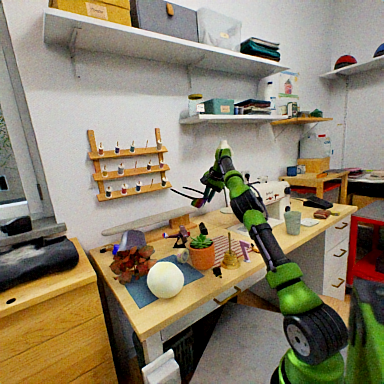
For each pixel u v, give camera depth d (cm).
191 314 67.8
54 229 93.8
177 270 66.1
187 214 122.6
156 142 121.0
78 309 68.5
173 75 122.0
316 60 204.5
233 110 129.1
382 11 183.8
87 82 98.2
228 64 129.8
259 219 54.7
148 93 115.1
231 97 149.0
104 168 101.1
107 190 102.0
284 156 194.2
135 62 109.2
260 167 176.6
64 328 66.8
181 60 117.6
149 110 116.6
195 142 136.0
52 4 79.3
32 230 92.1
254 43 128.7
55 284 64.8
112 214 112.3
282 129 187.3
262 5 154.9
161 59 114.0
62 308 65.7
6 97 94.8
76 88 96.1
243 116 130.1
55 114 92.9
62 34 82.9
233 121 142.9
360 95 207.2
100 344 74.1
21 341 60.8
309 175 183.0
